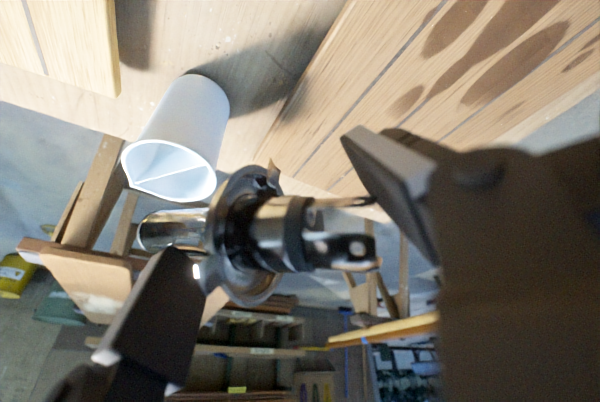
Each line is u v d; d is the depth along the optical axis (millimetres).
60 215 1834
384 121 261
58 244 730
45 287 2689
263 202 67
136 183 221
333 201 63
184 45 233
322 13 213
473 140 281
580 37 190
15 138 1226
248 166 71
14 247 2309
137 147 205
